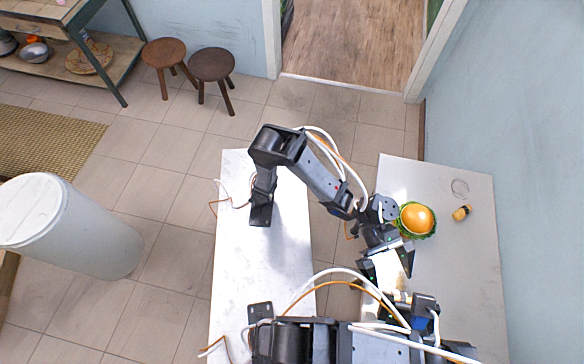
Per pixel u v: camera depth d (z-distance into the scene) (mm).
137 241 1640
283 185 1098
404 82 2325
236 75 2359
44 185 1126
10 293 1591
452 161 1459
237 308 901
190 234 1747
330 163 1977
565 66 838
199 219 1791
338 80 2335
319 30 2620
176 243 1722
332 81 2325
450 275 919
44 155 1998
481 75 1341
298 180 1107
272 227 1021
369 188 1890
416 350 520
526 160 919
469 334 843
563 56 854
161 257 1684
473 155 1261
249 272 951
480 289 900
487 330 848
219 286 931
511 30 1166
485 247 960
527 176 900
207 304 1568
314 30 2620
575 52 811
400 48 2510
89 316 1541
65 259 1234
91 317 1539
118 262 1503
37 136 2072
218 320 885
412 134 2089
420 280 912
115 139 2067
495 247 960
